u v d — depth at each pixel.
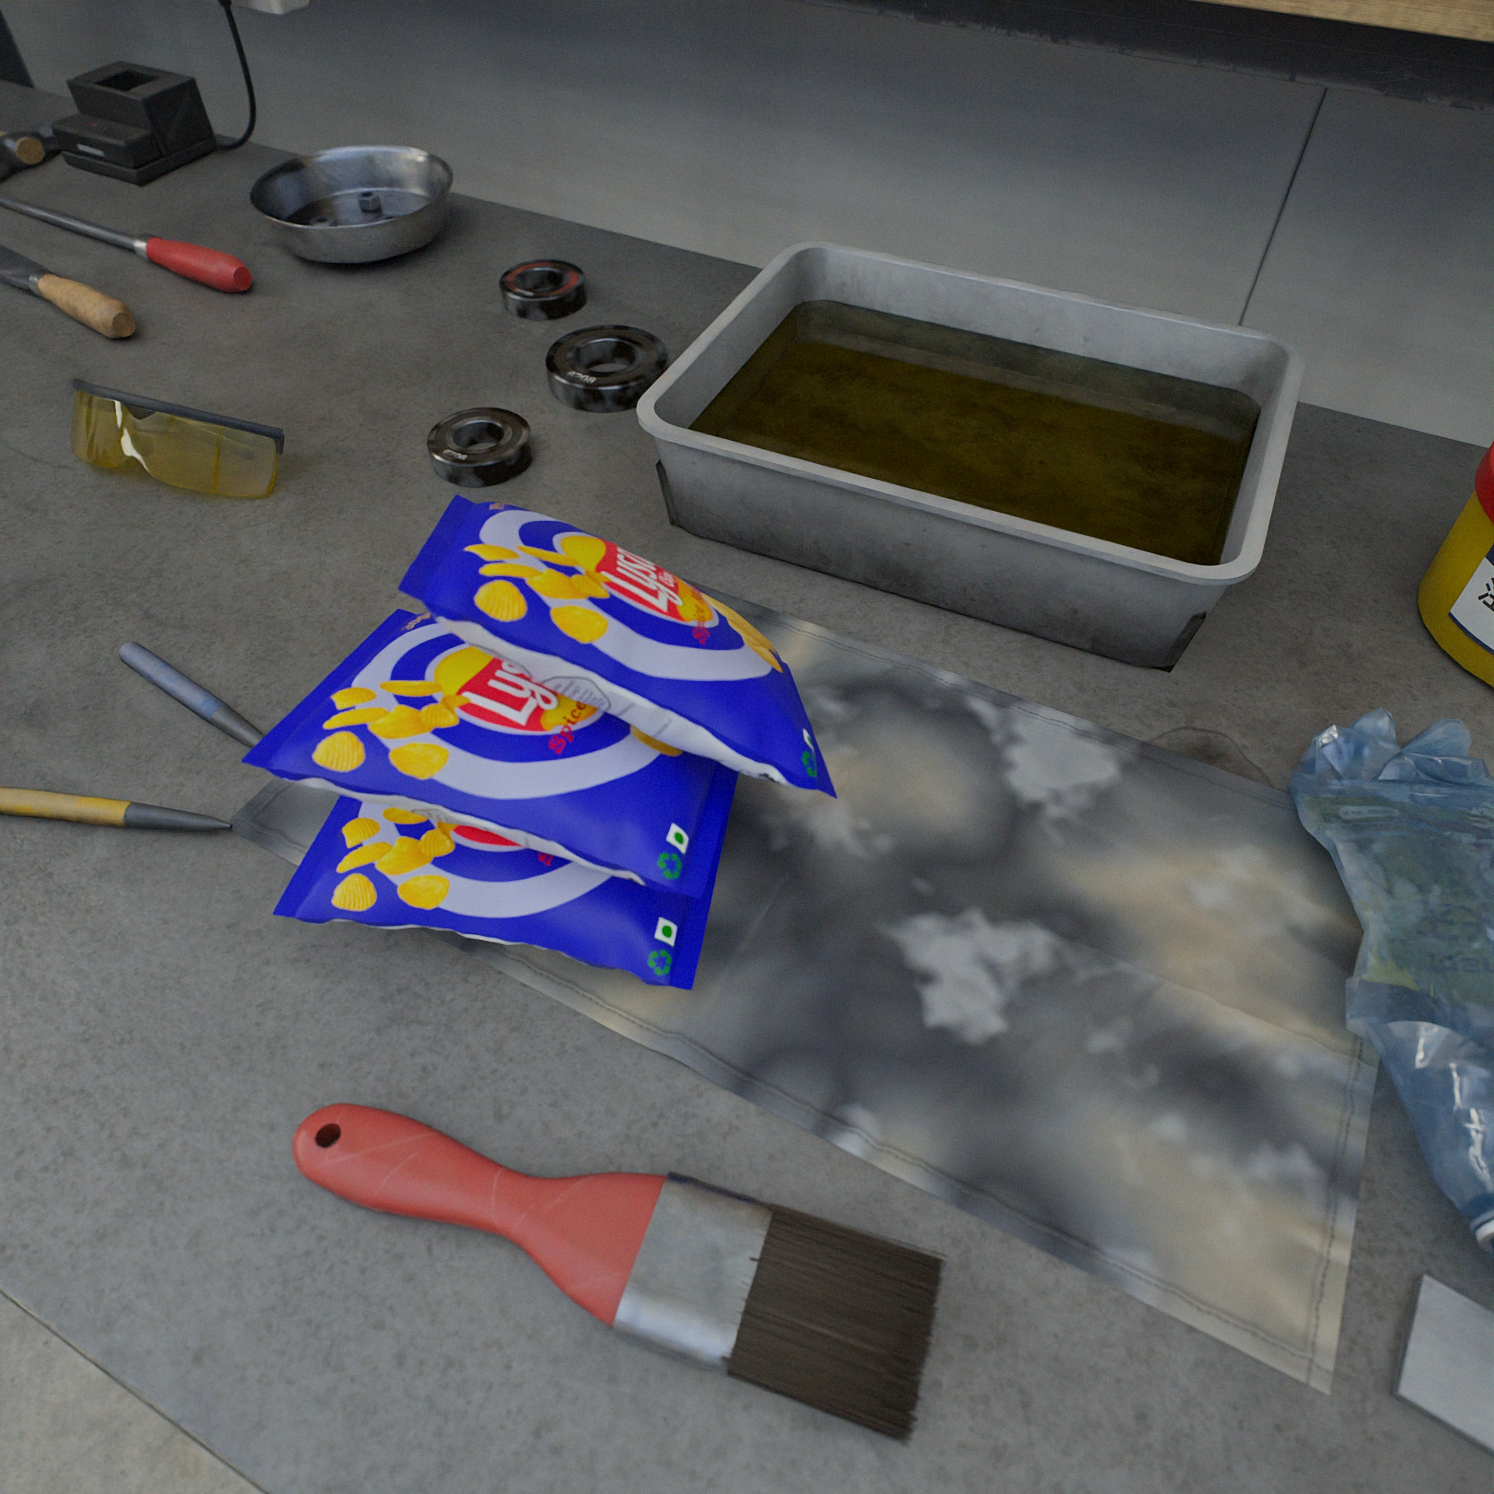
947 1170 0.370
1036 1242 0.355
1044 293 0.628
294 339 0.737
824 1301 0.330
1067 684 0.524
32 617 0.554
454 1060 0.397
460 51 0.973
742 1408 0.325
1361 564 0.583
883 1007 0.410
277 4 0.816
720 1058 0.396
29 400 0.687
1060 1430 0.321
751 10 0.829
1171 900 0.441
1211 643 0.543
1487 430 0.787
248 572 0.577
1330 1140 0.377
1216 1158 0.373
